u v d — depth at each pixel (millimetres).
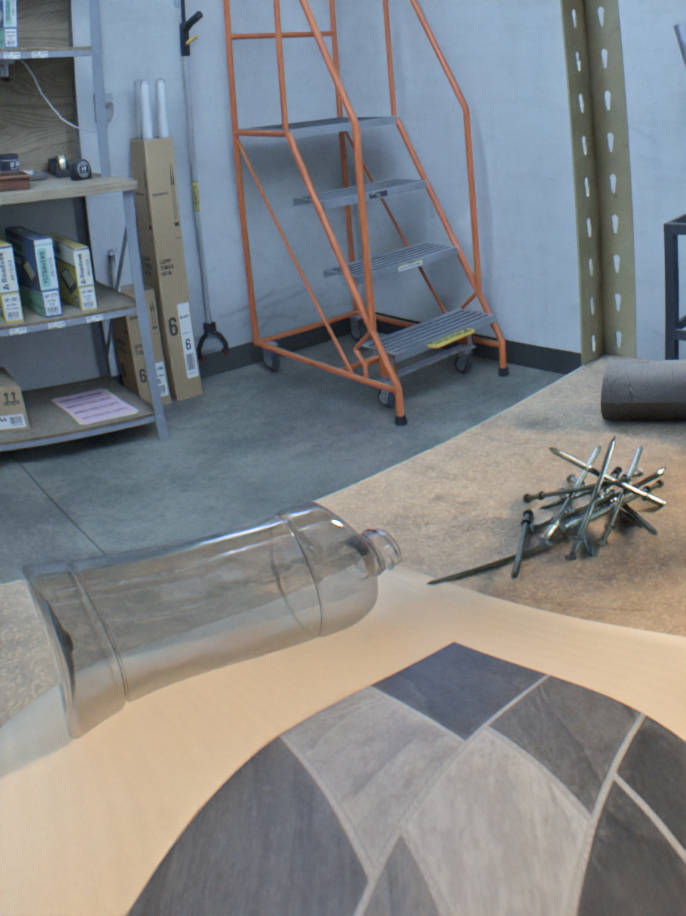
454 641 295
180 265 2844
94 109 2845
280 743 214
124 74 2952
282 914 172
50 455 2139
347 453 2281
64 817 197
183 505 1900
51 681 241
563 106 2838
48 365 2559
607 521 409
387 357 2549
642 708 217
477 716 225
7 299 2123
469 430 582
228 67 3172
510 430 574
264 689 249
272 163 3375
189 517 1828
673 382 536
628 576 336
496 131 3057
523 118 2965
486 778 196
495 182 3059
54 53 2476
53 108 2579
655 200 2565
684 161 2492
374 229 3552
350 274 2677
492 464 517
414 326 2836
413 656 282
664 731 205
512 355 2981
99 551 1555
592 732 209
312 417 2587
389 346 2625
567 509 427
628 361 574
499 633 298
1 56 2345
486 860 177
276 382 2948
